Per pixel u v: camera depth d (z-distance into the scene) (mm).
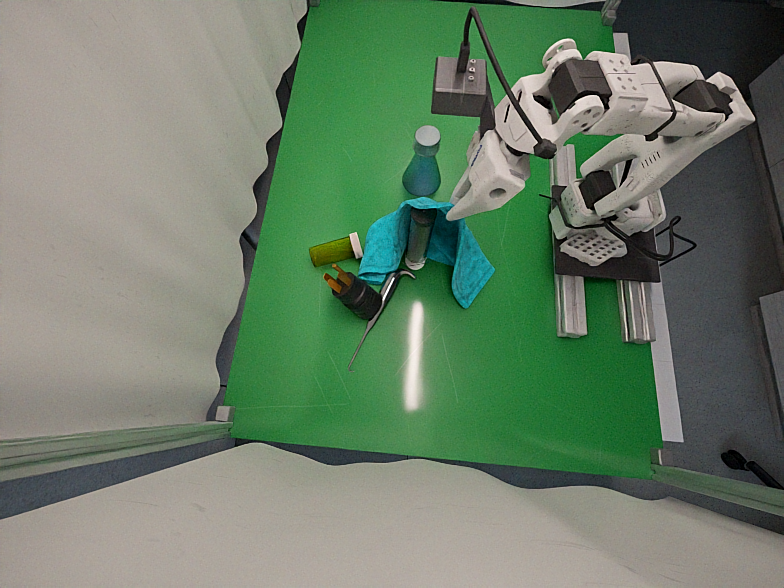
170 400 399
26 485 448
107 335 312
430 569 168
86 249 280
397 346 517
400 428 484
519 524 235
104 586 132
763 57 1625
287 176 601
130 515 187
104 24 279
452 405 493
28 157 227
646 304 503
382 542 208
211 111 452
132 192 309
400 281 546
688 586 197
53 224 250
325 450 1146
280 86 1117
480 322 527
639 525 321
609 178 406
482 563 175
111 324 317
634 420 487
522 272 550
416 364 509
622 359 511
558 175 565
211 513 219
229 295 507
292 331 524
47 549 142
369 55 679
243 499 259
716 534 291
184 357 430
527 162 324
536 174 601
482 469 1129
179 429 361
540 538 211
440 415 489
